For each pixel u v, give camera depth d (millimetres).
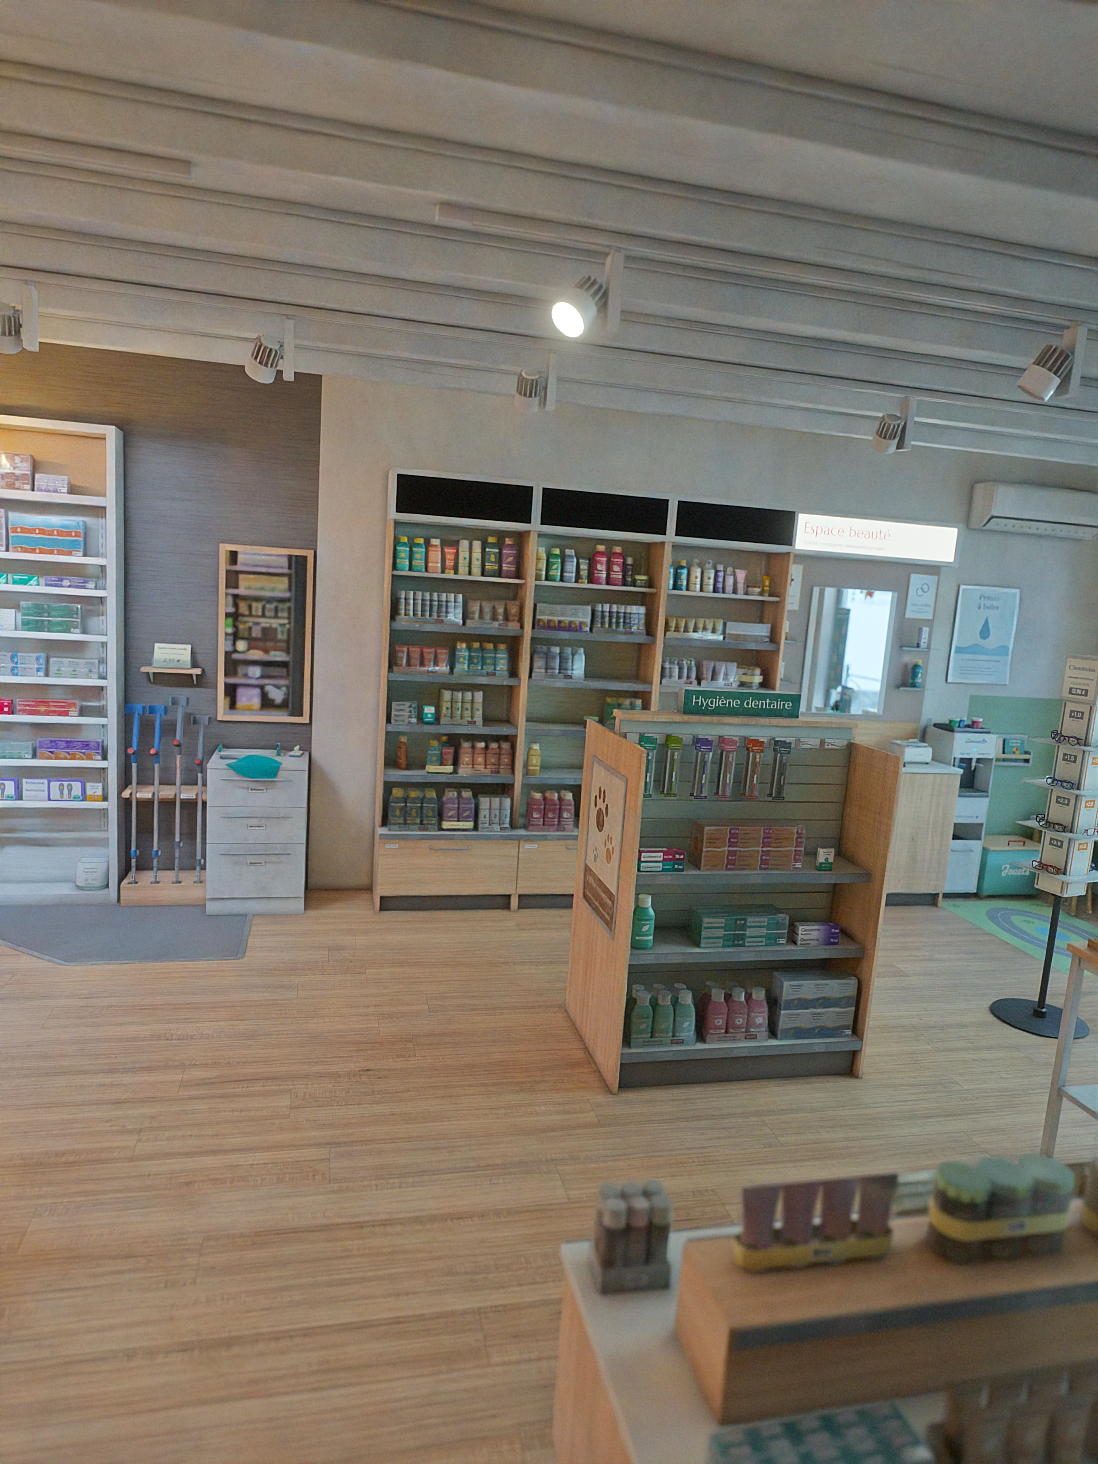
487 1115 3260
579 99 1856
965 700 6254
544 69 1827
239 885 4931
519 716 5248
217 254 3281
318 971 4340
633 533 5199
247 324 3874
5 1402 2035
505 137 2292
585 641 5551
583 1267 1834
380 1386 2140
